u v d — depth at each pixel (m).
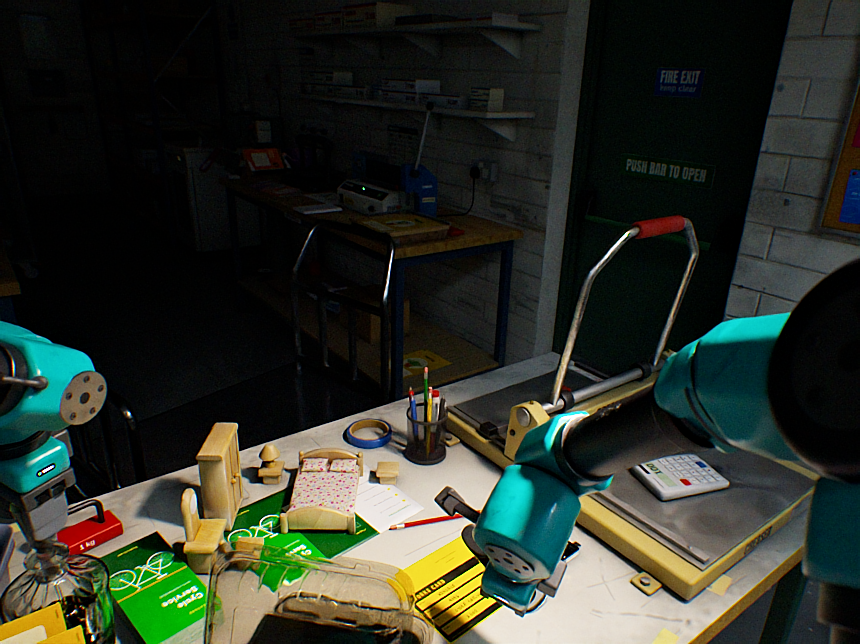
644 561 0.963
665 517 1.029
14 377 0.490
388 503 1.110
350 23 3.214
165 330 3.835
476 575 0.956
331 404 2.462
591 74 2.582
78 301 4.248
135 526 1.032
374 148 3.763
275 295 3.846
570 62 2.547
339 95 3.490
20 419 0.513
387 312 2.305
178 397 3.064
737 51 2.127
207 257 5.255
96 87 6.848
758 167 1.986
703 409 0.395
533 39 2.610
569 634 0.861
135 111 6.189
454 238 2.618
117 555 0.929
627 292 2.701
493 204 3.019
